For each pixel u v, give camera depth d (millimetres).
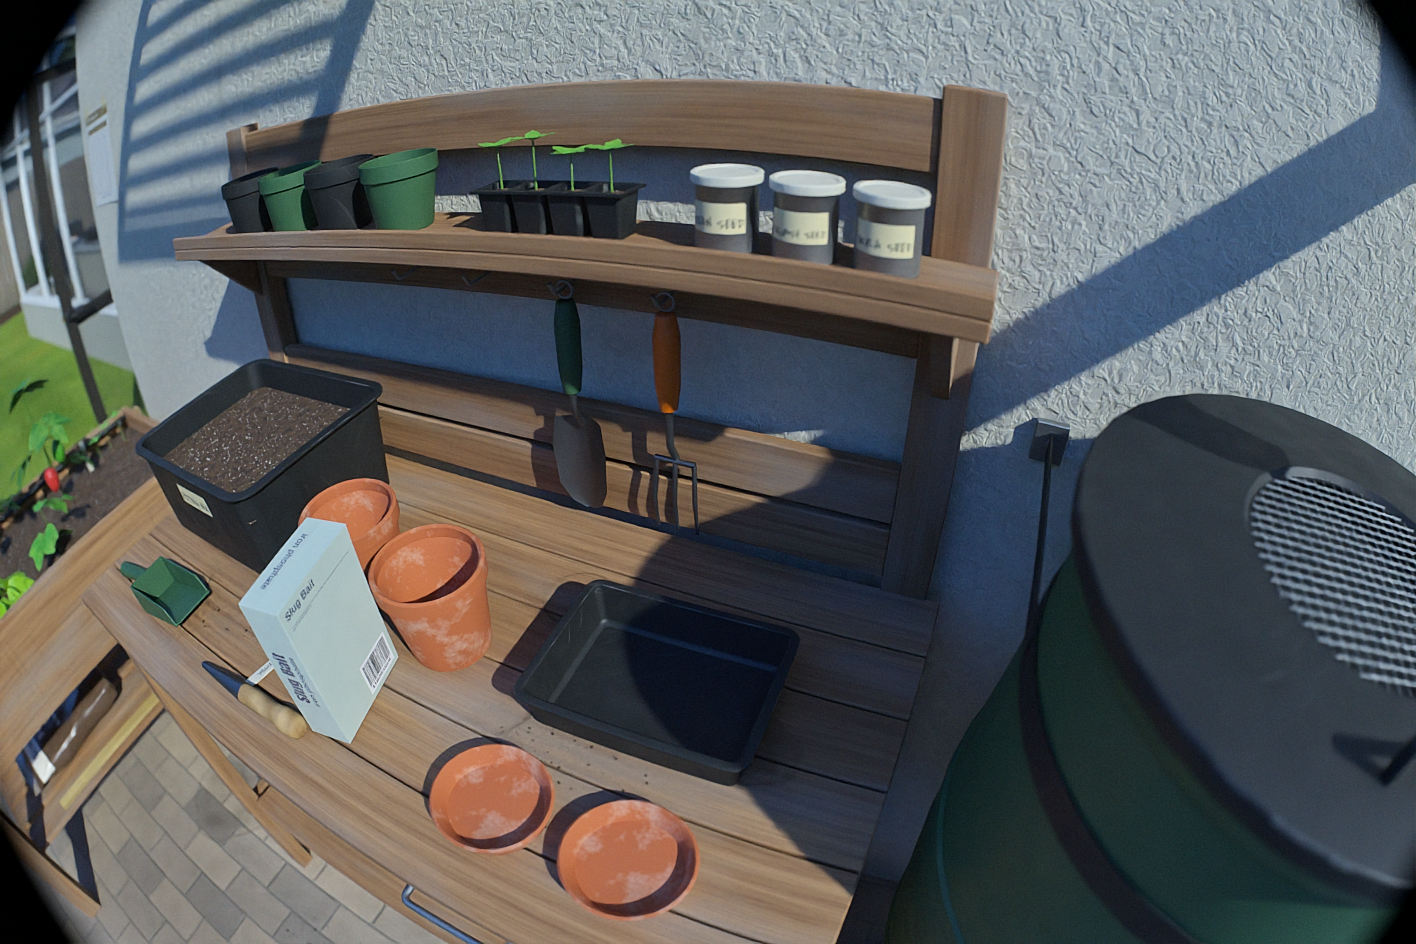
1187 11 454
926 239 701
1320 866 211
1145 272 621
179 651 772
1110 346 679
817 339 765
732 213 618
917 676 795
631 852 614
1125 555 388
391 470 1127
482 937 1038
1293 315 562
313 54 825
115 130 1108
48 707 996
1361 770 235
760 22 631
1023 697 487
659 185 778
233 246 830
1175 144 536
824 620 871
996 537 861
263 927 1182
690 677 795
